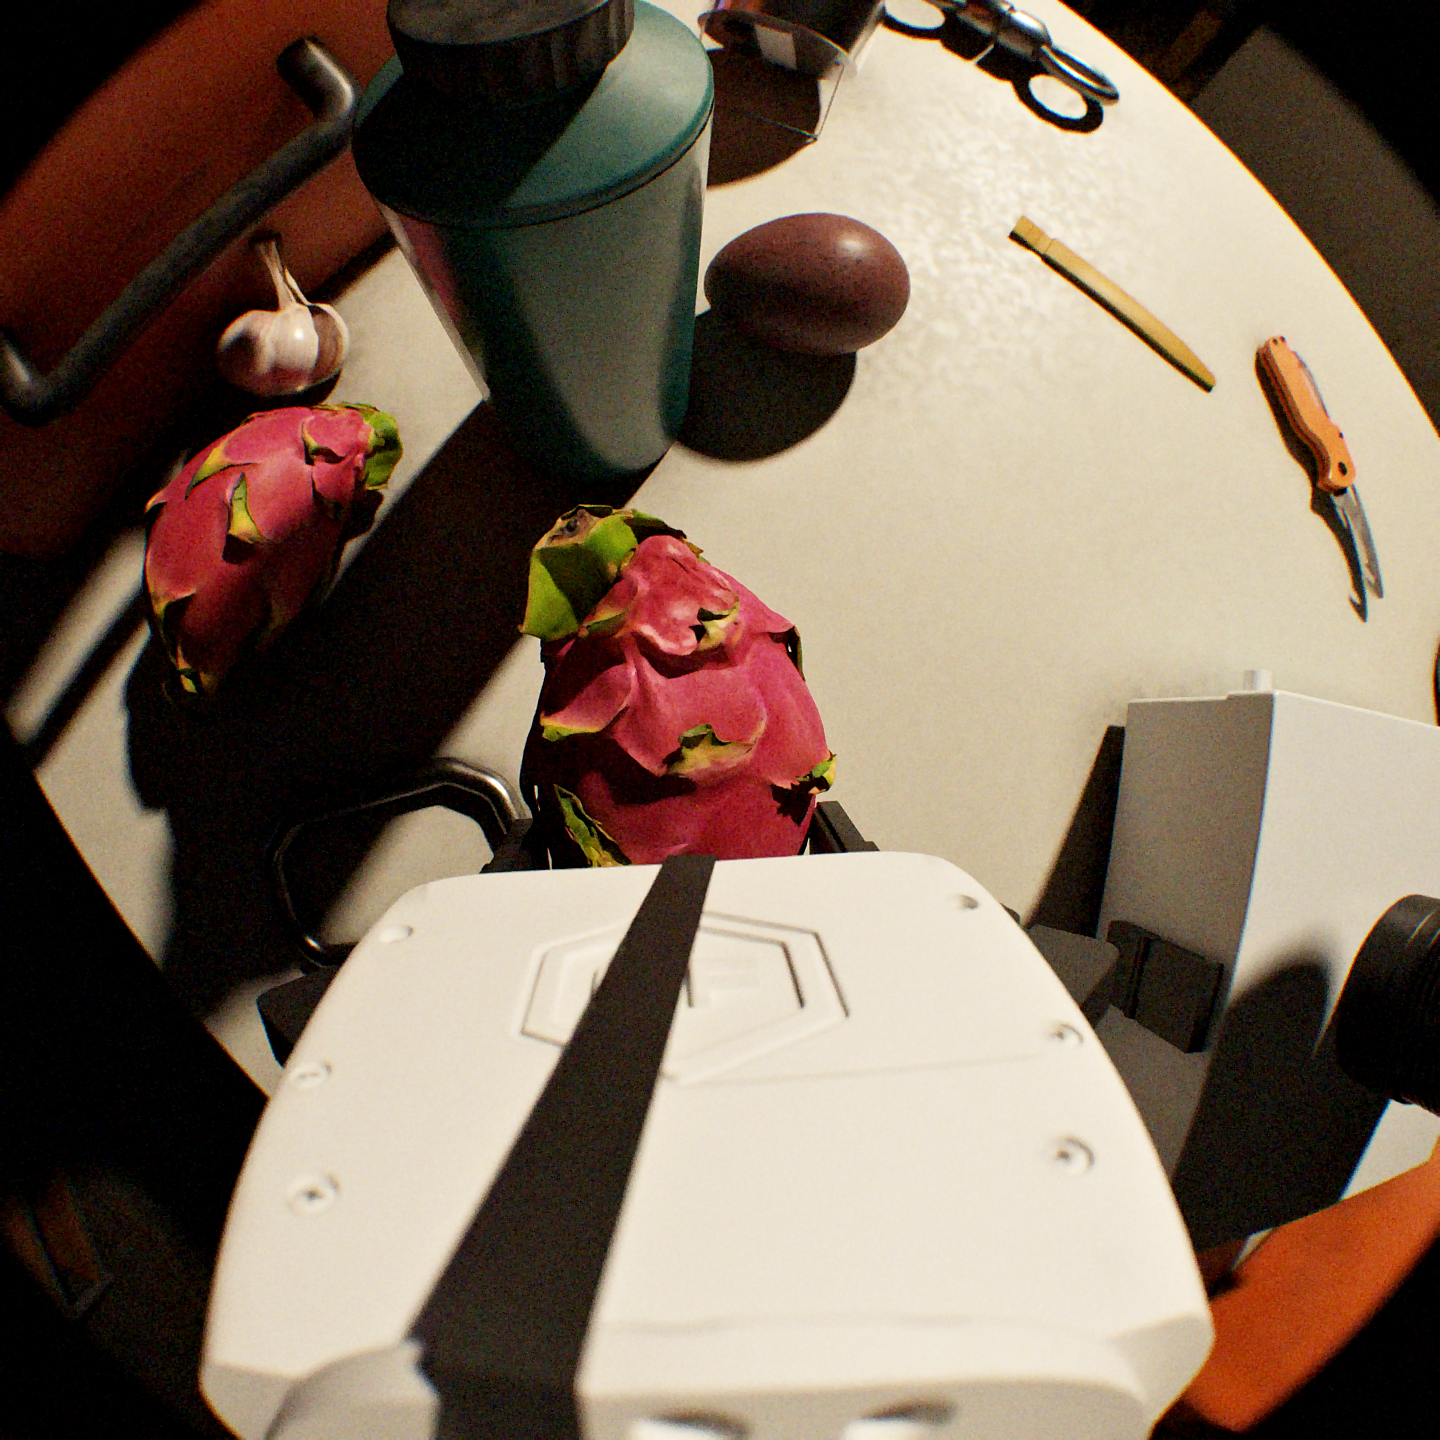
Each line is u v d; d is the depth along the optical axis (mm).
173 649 228
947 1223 50
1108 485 307
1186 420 310
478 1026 81
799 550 298
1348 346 320
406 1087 69
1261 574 313
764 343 276
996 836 303
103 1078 1138
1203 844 233
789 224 243
